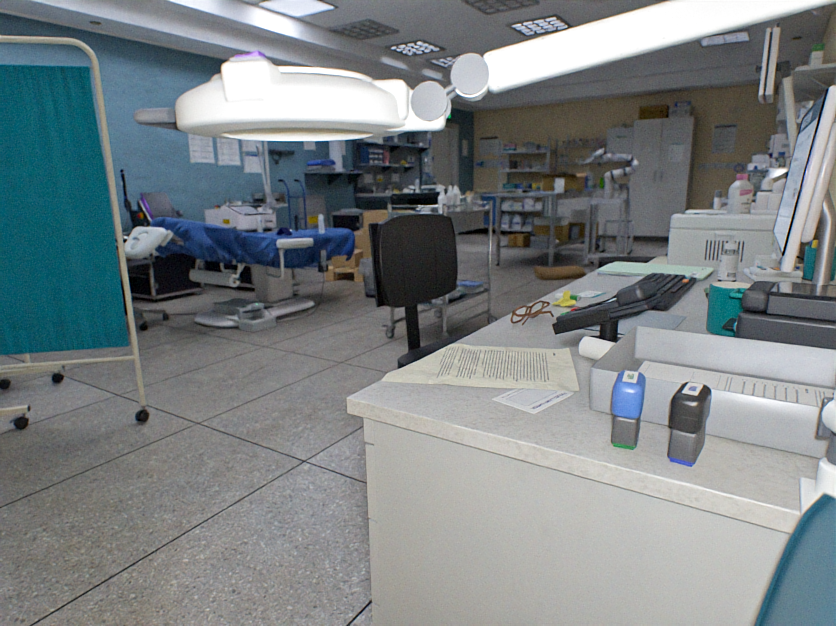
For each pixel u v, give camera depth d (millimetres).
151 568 1526
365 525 1701
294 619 1337
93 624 1333
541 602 682
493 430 671
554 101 9984
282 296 4623
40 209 2231
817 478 507
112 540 1650
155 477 2005
